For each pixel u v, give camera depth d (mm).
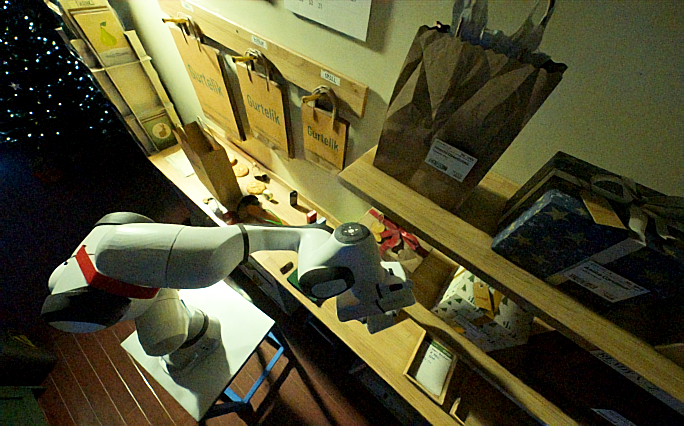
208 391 851
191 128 1055
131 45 1082
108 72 1089
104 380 1407
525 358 606
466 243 408
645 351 331
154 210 2133
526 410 551
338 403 1465
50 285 437
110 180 2276
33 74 1801
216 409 914
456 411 778
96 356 1470
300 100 812
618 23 322
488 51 297
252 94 885
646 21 308
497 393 821
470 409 785
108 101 1253
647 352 331
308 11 589
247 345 948
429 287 692
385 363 842
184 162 1307
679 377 316
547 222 322
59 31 1010
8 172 2202
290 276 972
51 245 1846
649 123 357
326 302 945
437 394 797
